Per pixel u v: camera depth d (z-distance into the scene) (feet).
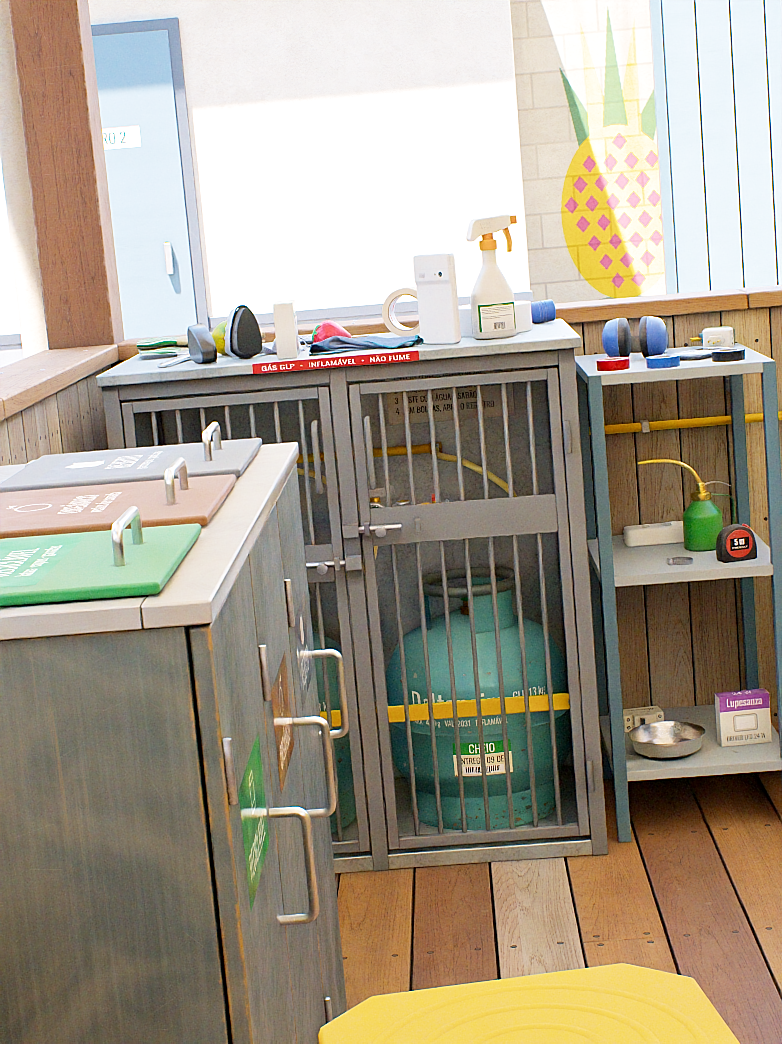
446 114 27.488
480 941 10.440
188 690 5.418
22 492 7.532
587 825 11.590
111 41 27.279
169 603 5.358
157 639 5.394
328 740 7.648
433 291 11.242
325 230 27.810
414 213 27.741
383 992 9.875
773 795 12.451
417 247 27.825
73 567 5.781
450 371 11.129
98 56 27.319
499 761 11.789
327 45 27.354
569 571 11.320
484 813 11.937
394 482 12.809
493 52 27.324
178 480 7.498
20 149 13.194
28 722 5.444
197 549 6.174
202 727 5.446
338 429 11.195
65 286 12.784
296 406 12.734
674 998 4.025
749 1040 8.979
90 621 5.368
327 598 12.957
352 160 27.628
